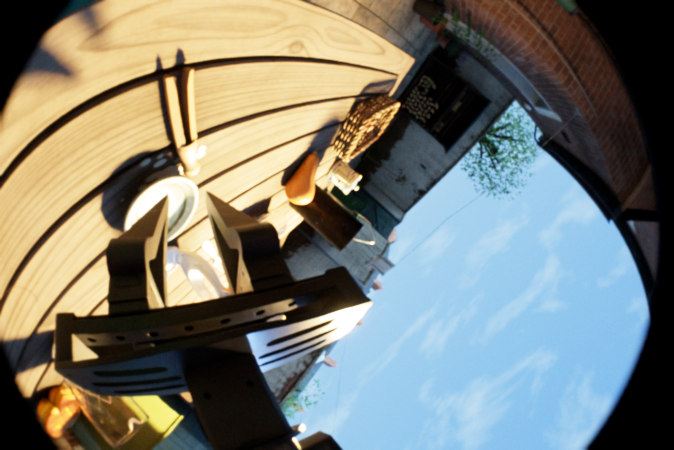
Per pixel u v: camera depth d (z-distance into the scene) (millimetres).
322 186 807
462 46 2432
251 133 253
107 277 165
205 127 181
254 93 199
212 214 126
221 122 194
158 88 104
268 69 184
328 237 574
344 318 95
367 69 347
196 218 281
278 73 200
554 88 832
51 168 52
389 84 507
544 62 651
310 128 377
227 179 284
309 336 88
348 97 399
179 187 195
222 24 100
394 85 550
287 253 3709
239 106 197
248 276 86
